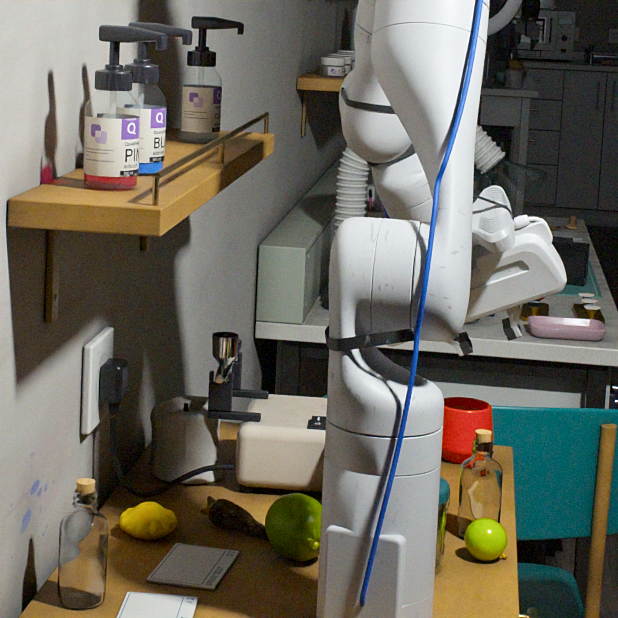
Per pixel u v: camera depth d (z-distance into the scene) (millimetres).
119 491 1562
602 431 1911
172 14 1749
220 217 2153
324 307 2655
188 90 1609
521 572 2332
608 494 1930
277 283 2521
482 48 1247
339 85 2892
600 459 1919
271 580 1351
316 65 3221
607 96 8652
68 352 1390
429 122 1214
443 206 1191
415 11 1229
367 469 1196
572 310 2733
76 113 1367
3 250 1183
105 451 1556
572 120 8695
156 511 1432
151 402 1765
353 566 1207
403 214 1511
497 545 1405
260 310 2530
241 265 2370
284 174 2813
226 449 1714
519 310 1596
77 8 1350
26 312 1253
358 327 1196
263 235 2590
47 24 1262
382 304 1180
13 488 1249
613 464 1936
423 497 1208
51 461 1357
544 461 1908
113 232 1172
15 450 1247
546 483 1917
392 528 1199
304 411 1621
